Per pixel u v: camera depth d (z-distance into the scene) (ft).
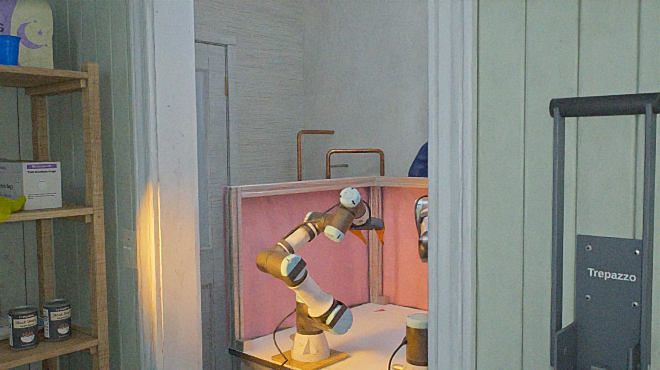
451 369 3.739
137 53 5.748
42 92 6.443
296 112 11.393
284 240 6.201
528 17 3.354
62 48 6.812
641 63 3.002
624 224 3.095
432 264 3.759
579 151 3.219
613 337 3.140
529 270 3.433
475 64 3.556
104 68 6.265
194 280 6.091
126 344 6.292
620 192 3.098
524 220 3.443
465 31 3.524
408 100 10.004
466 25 3.518
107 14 6.168
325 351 6.480
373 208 8.835
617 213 3.113
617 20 3.061
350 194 6.182
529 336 3.456
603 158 3.142
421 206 6.088
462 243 3.629
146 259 5.868
